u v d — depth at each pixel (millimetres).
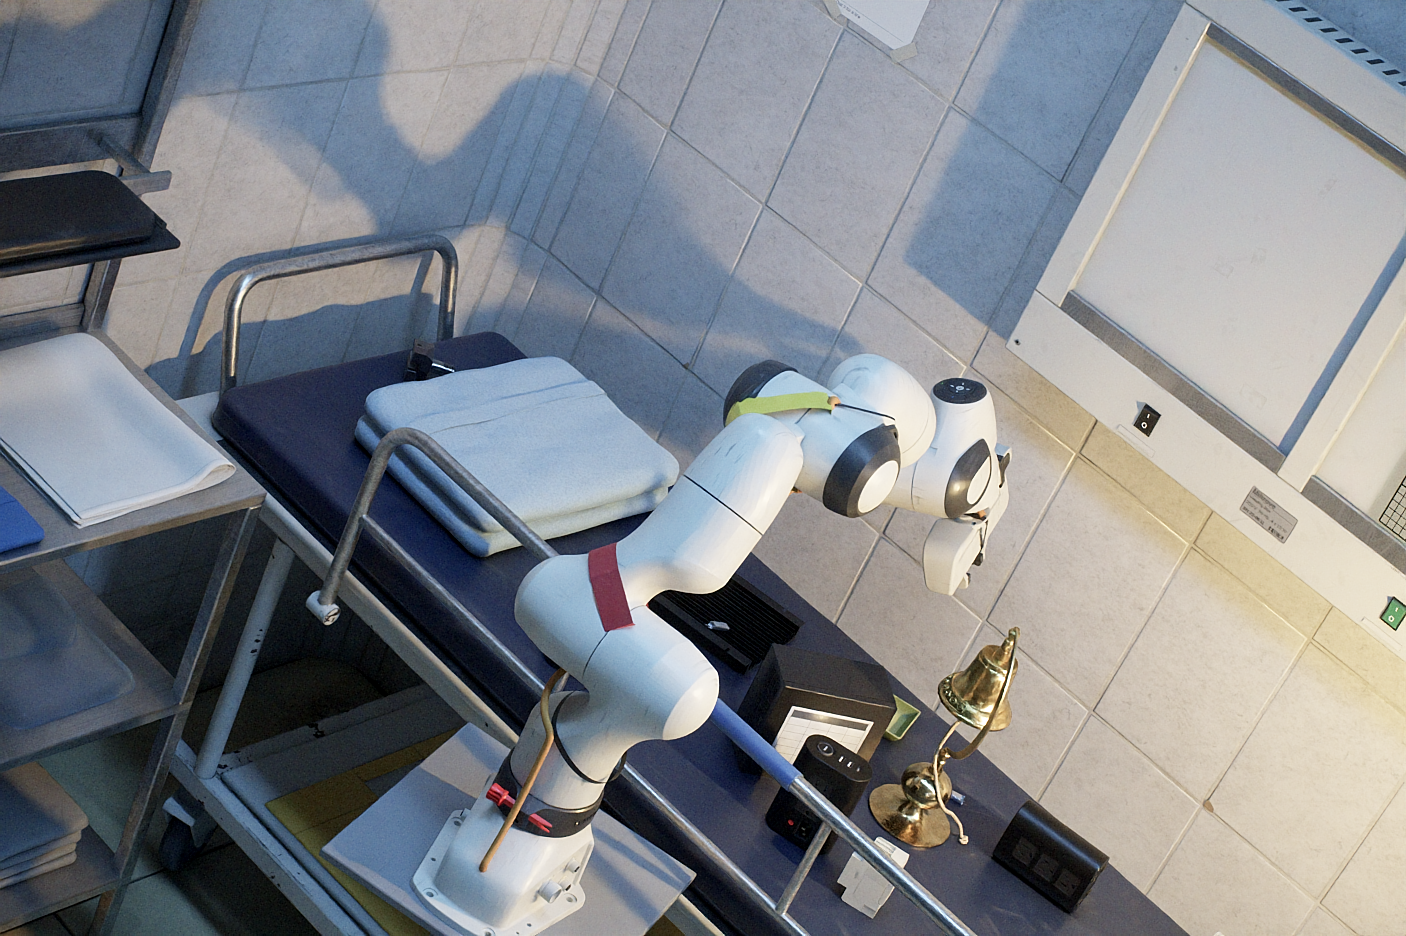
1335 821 3325
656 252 3875
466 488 3187
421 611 3363
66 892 3565
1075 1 3338
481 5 3667
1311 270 3120
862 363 2923
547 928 2907
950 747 3512
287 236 3675
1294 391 3166
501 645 3215
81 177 3016
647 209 3870
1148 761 3493
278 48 3405
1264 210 3145
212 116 3394
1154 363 3272
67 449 3191
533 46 3822
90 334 3429
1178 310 3248
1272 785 3375
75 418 3251
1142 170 3242
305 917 3640
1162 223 3239
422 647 3348
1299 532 3185
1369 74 3009
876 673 3315
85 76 3170
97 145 3241
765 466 2772
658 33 3791
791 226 3706
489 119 3857
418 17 3580
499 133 3899
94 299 3409
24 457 3144
